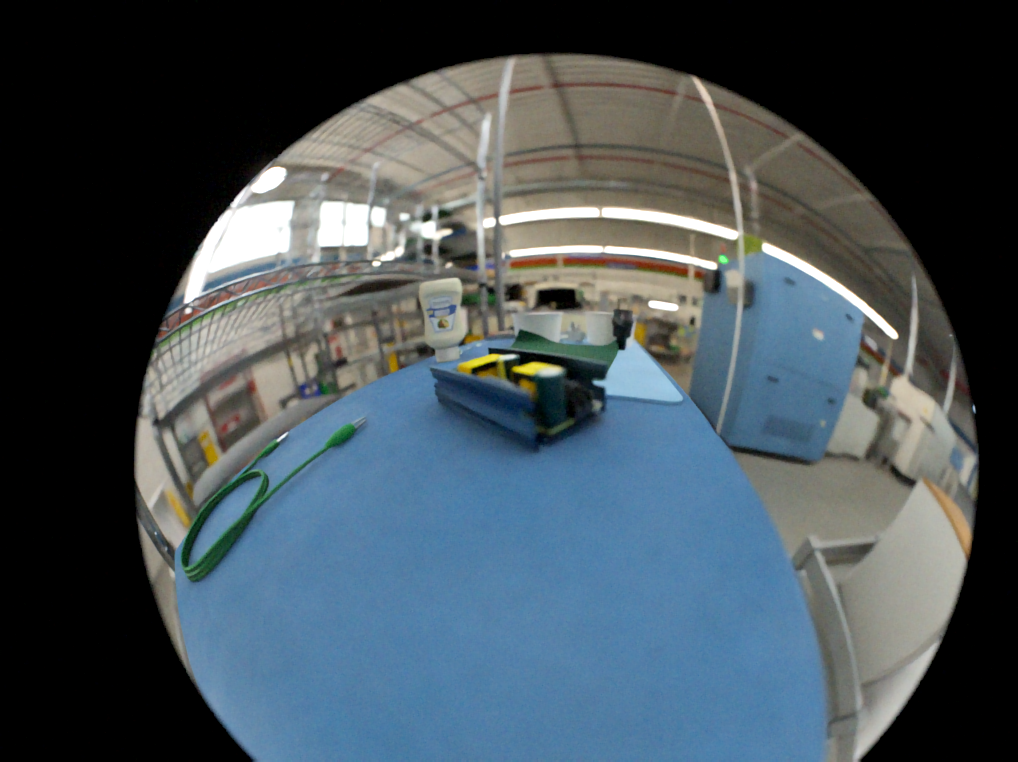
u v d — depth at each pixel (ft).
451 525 0.293
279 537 0.235
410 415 0.599
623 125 3.958
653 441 0.465
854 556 2.505
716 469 0.388
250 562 0.178
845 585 2.014
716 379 6.238
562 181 9.020
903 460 3.750
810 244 6.215
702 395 7.370
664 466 0.396
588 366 0.498
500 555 0.260
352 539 0.260
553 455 0.424
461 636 0.182
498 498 0.336
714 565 0.236
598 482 0.363
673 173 8.634
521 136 5.654
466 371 0.539
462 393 0.532
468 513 0.311
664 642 0.175
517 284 8.005
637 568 0.244
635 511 0.313
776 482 4.691
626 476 0.375
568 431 0.471
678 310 18.539
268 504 0.291
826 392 3.862
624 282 20.213
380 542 0.262
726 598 0.201
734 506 0.311
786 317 3.329
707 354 6.783
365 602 0.193
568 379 0.556
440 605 0.206
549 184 9.289
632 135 4.889
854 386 4.122
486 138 0.940
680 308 18.371
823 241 6.814
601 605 0.212
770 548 0.242
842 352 3.059
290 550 0.222
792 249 10.443
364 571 0.224
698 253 16.227
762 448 5.379
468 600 0.213
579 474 0.380
